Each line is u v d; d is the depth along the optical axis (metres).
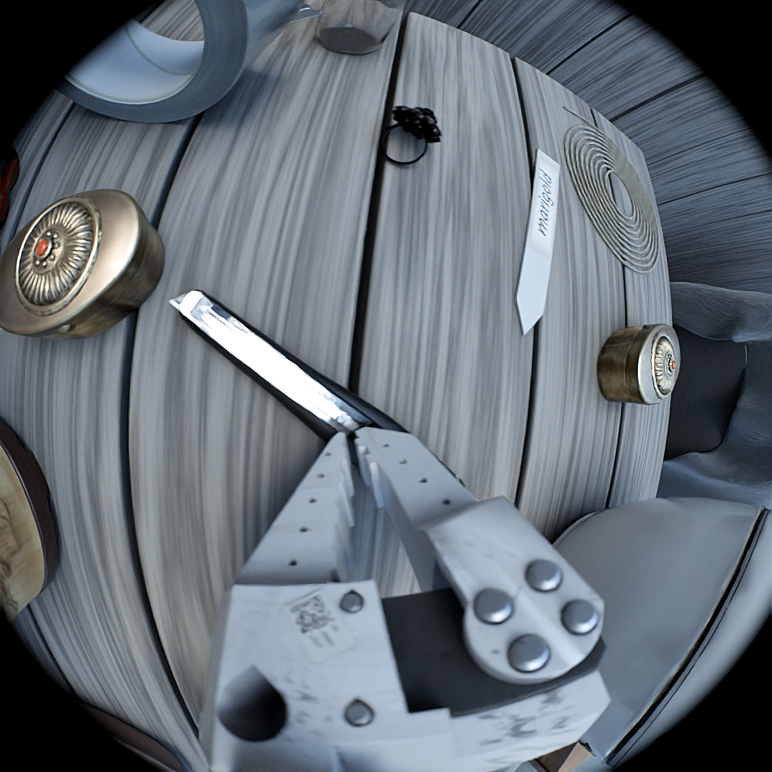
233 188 0.107
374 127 0.124
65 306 0.065
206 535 0.108
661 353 0.144
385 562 0.132
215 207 0.106
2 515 0.051
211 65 0.063
